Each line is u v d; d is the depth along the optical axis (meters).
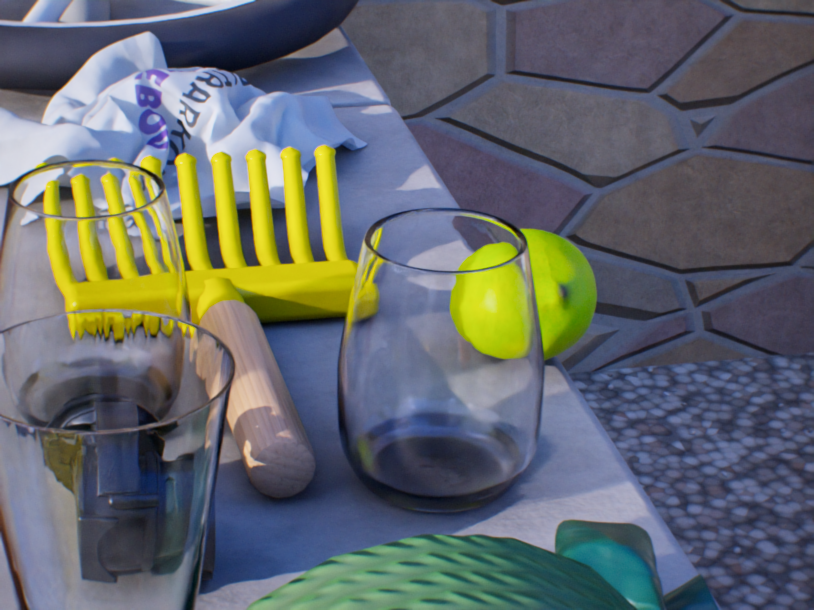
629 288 2.693
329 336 1.114
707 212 2.673
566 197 2.622
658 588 0.838
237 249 1.175
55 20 1.440
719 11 2.565
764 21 2.583
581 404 1.057
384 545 0.660
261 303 1.111
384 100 1.428
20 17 1.554
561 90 2.563
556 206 2.624
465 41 2.511
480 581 0.644
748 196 2.676
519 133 2.574
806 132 2.657
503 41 2.521
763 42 2.594
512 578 0.648
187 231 1.178
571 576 0.666
